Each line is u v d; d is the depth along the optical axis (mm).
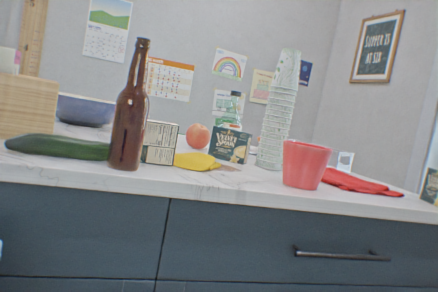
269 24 3351
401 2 2852
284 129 1085
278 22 3375
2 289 650
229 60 3285
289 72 1071
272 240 805
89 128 1254
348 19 3408
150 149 810
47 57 2838
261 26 3330
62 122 1279
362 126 3053
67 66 2891
